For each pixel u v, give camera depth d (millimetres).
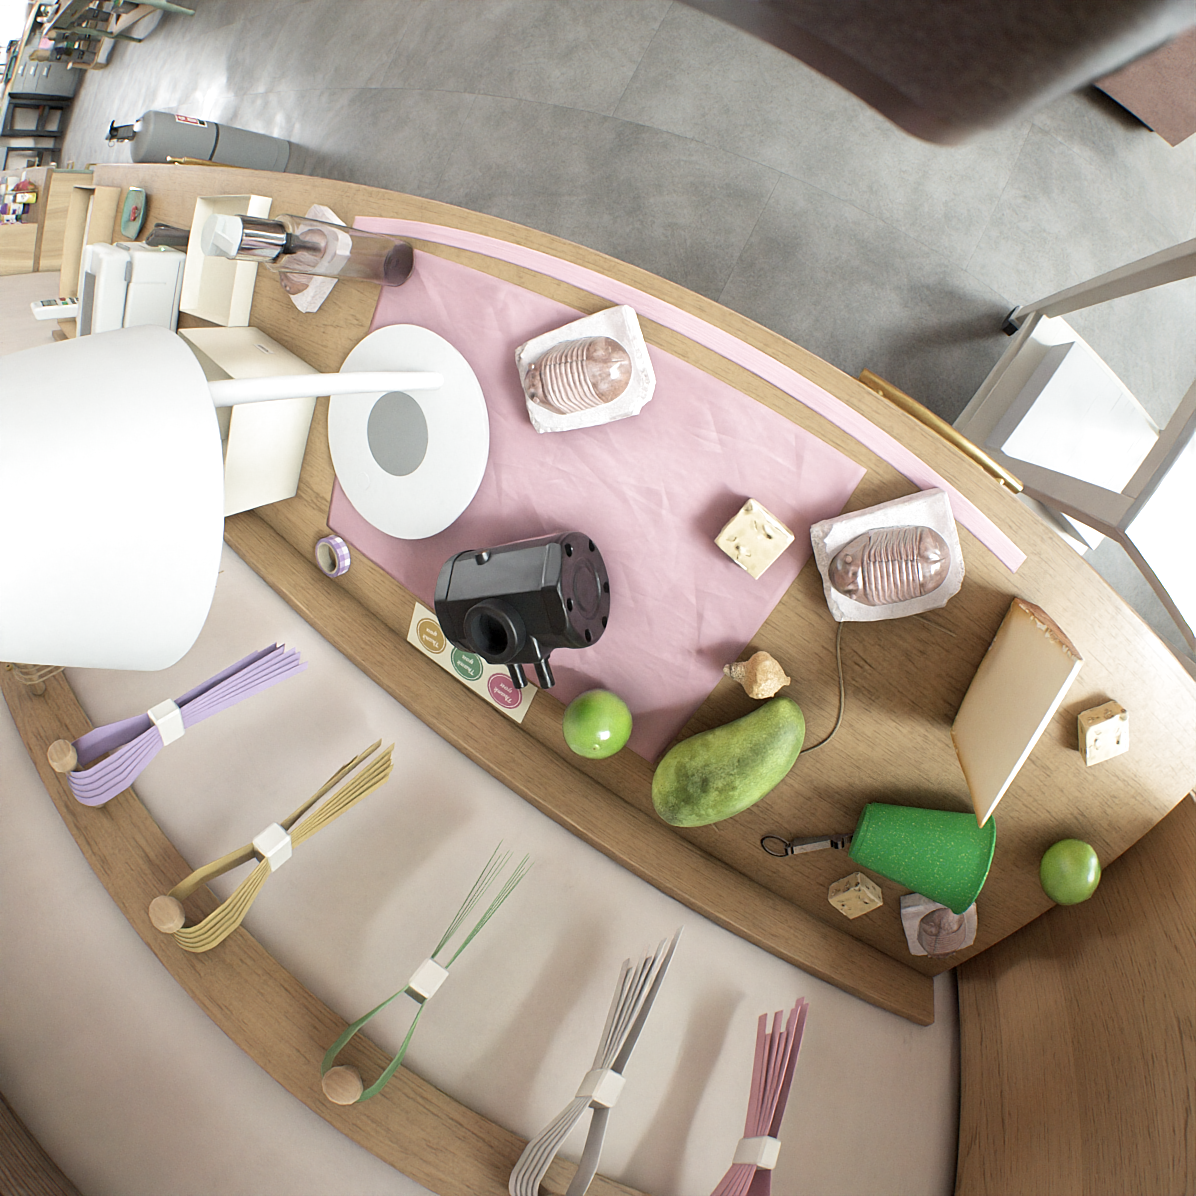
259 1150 143
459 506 408
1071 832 285
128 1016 163
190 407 179
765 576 341
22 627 129
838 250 885
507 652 338
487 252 336
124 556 160
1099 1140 110
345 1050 209
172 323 514
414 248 358
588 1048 278
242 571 503
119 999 168
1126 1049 153
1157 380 627
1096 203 551
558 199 1084
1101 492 285
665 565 370
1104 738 241
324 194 371
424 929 311
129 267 401
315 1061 195
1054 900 258
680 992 337
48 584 132
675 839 451
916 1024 351
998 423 708
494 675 478
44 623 137
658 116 904
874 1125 252
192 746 330
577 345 309
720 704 390
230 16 1137
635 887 409
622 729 386
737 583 351
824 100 741
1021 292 734
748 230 948
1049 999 265
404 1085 205
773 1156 185
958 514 270
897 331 899
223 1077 168
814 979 378
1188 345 549
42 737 242
